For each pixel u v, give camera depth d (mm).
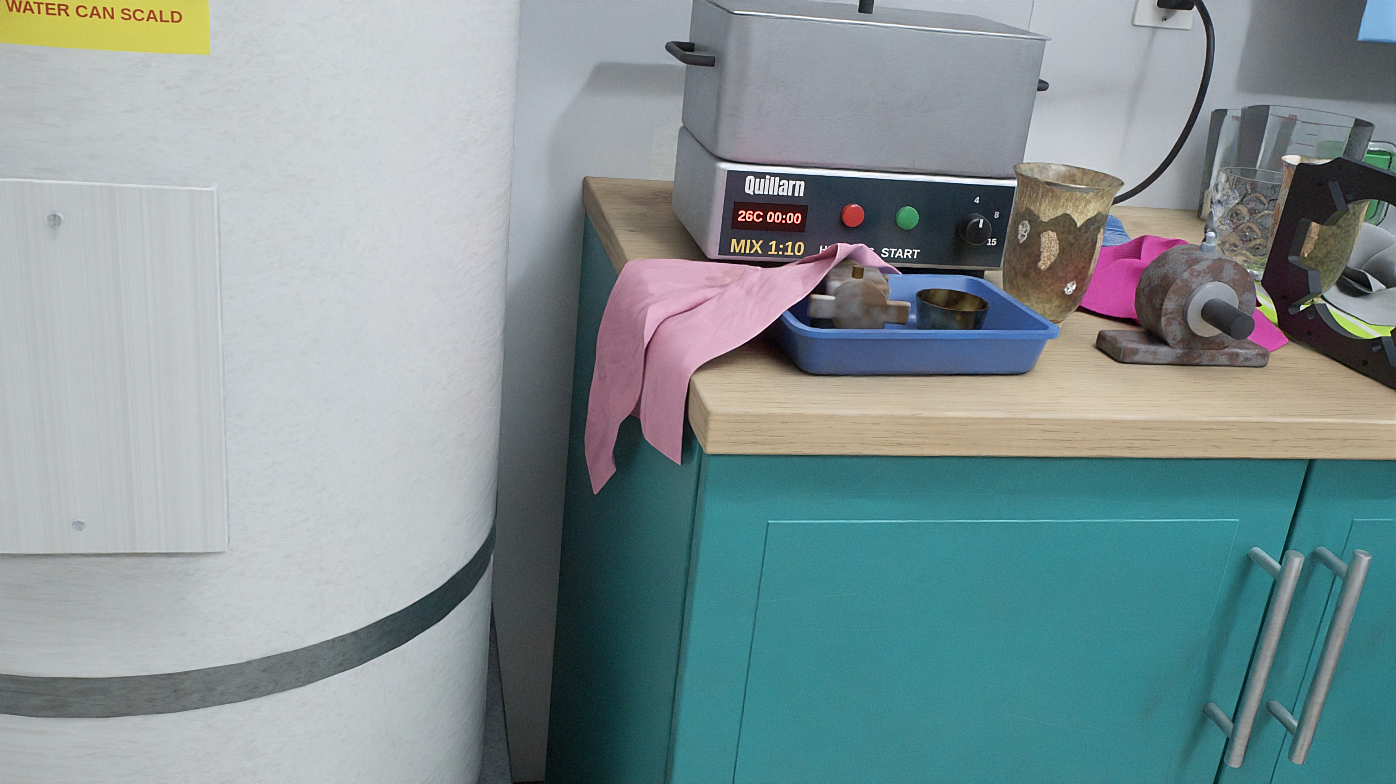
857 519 834
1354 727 990
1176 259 925
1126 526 876
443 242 858
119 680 820
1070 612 894
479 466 985
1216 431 848
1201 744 967
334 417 826
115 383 725
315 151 756
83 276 700
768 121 994
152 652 820
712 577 828
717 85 996
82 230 691
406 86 789
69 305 705
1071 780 953
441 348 886
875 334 825
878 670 880
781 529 824
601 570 1186
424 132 813
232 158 730
